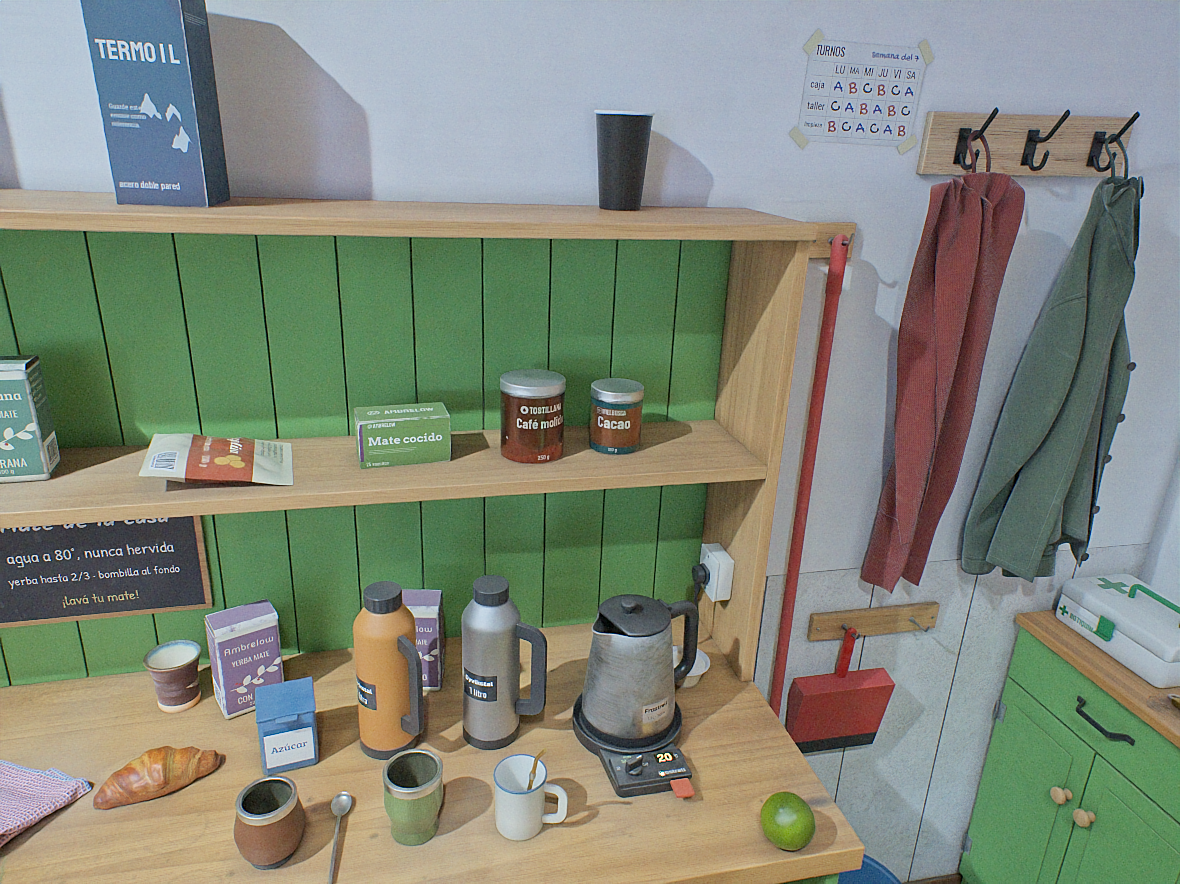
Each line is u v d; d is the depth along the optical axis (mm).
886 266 1493
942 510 1629
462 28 1197
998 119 1422
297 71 1168
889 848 2073
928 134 1404
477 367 1365
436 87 1216
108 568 1335
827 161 1396
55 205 987
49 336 1202
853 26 1326
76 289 1188
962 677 1918
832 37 1325
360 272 1268
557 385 1245
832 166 1401
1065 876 1791
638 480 1257
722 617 1517
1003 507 1669
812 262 1456
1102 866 1693
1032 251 1552
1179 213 1597
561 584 1556
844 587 1741
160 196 1032
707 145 1339
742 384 1381
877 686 1763
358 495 1161
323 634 1476
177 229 975
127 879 1045
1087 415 1508
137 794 1147
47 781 1182
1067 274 1486
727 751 1289
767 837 1110
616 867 1082
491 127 1253
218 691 1312
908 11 1339
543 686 1237
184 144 1015
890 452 1643
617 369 1425
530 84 1244
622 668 1223
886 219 1460
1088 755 1710
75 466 1202
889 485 1617
